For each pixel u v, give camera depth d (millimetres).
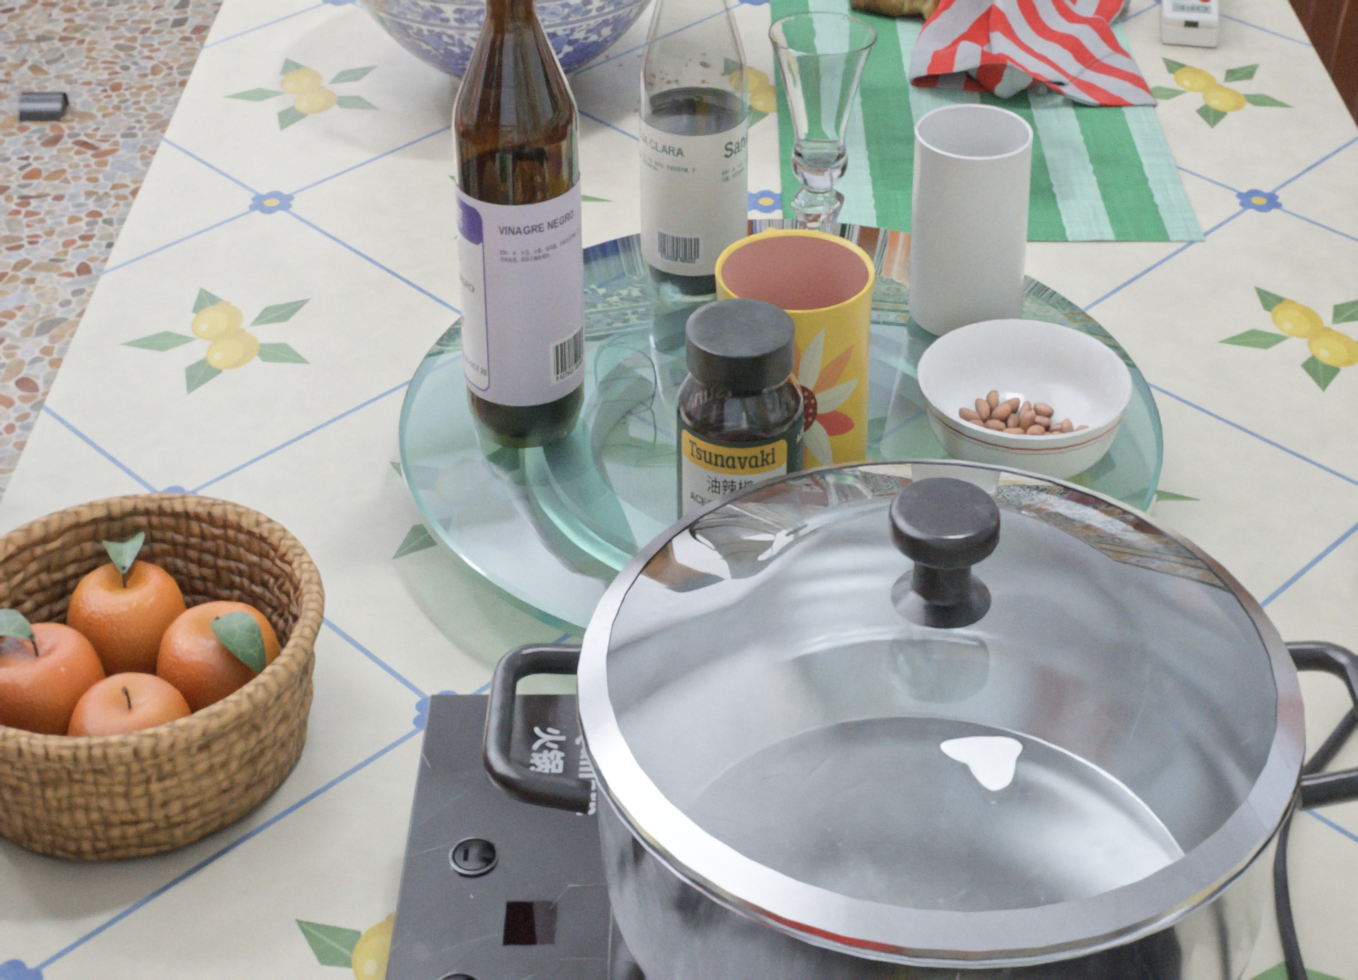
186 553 1214
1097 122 1755
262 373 1451
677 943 845
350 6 1944
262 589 1196
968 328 1313
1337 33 2002
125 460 1369
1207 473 1359
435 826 1000
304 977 1024
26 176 3605
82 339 1485
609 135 1737
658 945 858
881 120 1758
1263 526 1314
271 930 1048
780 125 1750
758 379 1140
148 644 1155
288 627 1181
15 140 3712
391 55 1860
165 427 1399
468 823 1002
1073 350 1310
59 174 3611
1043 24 1873
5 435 2987
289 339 1486
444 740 1048
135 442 1385
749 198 1652
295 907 1060
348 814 1113
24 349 3167
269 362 1462
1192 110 1776
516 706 1068
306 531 1308
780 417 1207
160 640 1159
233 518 1197
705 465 1158
